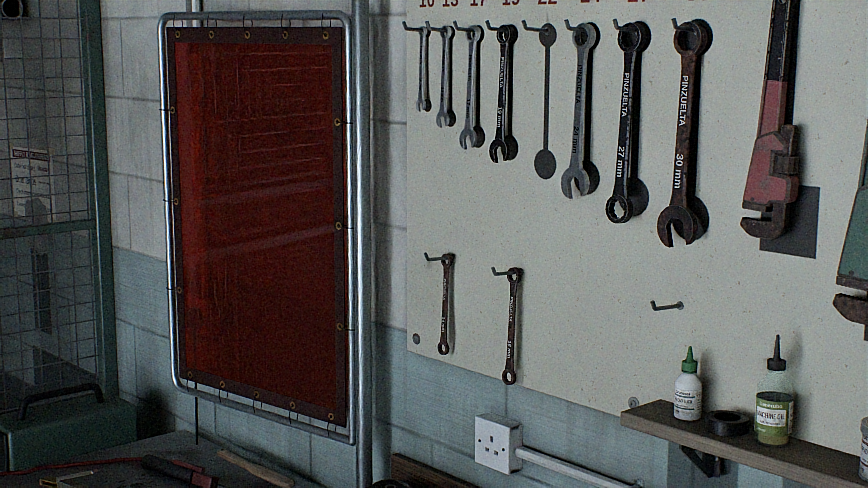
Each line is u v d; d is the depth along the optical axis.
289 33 2.295
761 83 1.601
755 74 1.606
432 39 2.090
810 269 1.577
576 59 1.843
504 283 2.023
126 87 3.016
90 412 2.836
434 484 2.229
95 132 3.107
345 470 2.480
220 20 2.645
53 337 3.546
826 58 1.525
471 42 1.991
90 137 3.114
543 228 1.938
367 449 2.300
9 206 3.685
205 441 2.834
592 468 1.945
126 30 2.981
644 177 1.769
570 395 1.936
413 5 2.118
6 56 3.566
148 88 2.930
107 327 3.204
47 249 3.504
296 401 2.426
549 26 1.877
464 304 2.107
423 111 2.130
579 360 1.912
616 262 1.829
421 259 2.182
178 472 2.572
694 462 1.698
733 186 1.653
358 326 2.258
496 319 2.048
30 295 3.641
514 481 2.091
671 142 1.724
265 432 2.702
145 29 2.907
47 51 3.345
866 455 1.463
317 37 2.246
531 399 2.034
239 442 2.795
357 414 2.291
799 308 1.596
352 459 2.456
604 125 1.816
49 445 2.763
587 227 1.866
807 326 1.591
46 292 3.547
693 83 1.661
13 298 3.747
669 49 1.708
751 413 1.674
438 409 2.226
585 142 1.848
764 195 1.571
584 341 1.898
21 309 3.708
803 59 1.550
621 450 1.893
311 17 2.242
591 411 1.932
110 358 3.222
